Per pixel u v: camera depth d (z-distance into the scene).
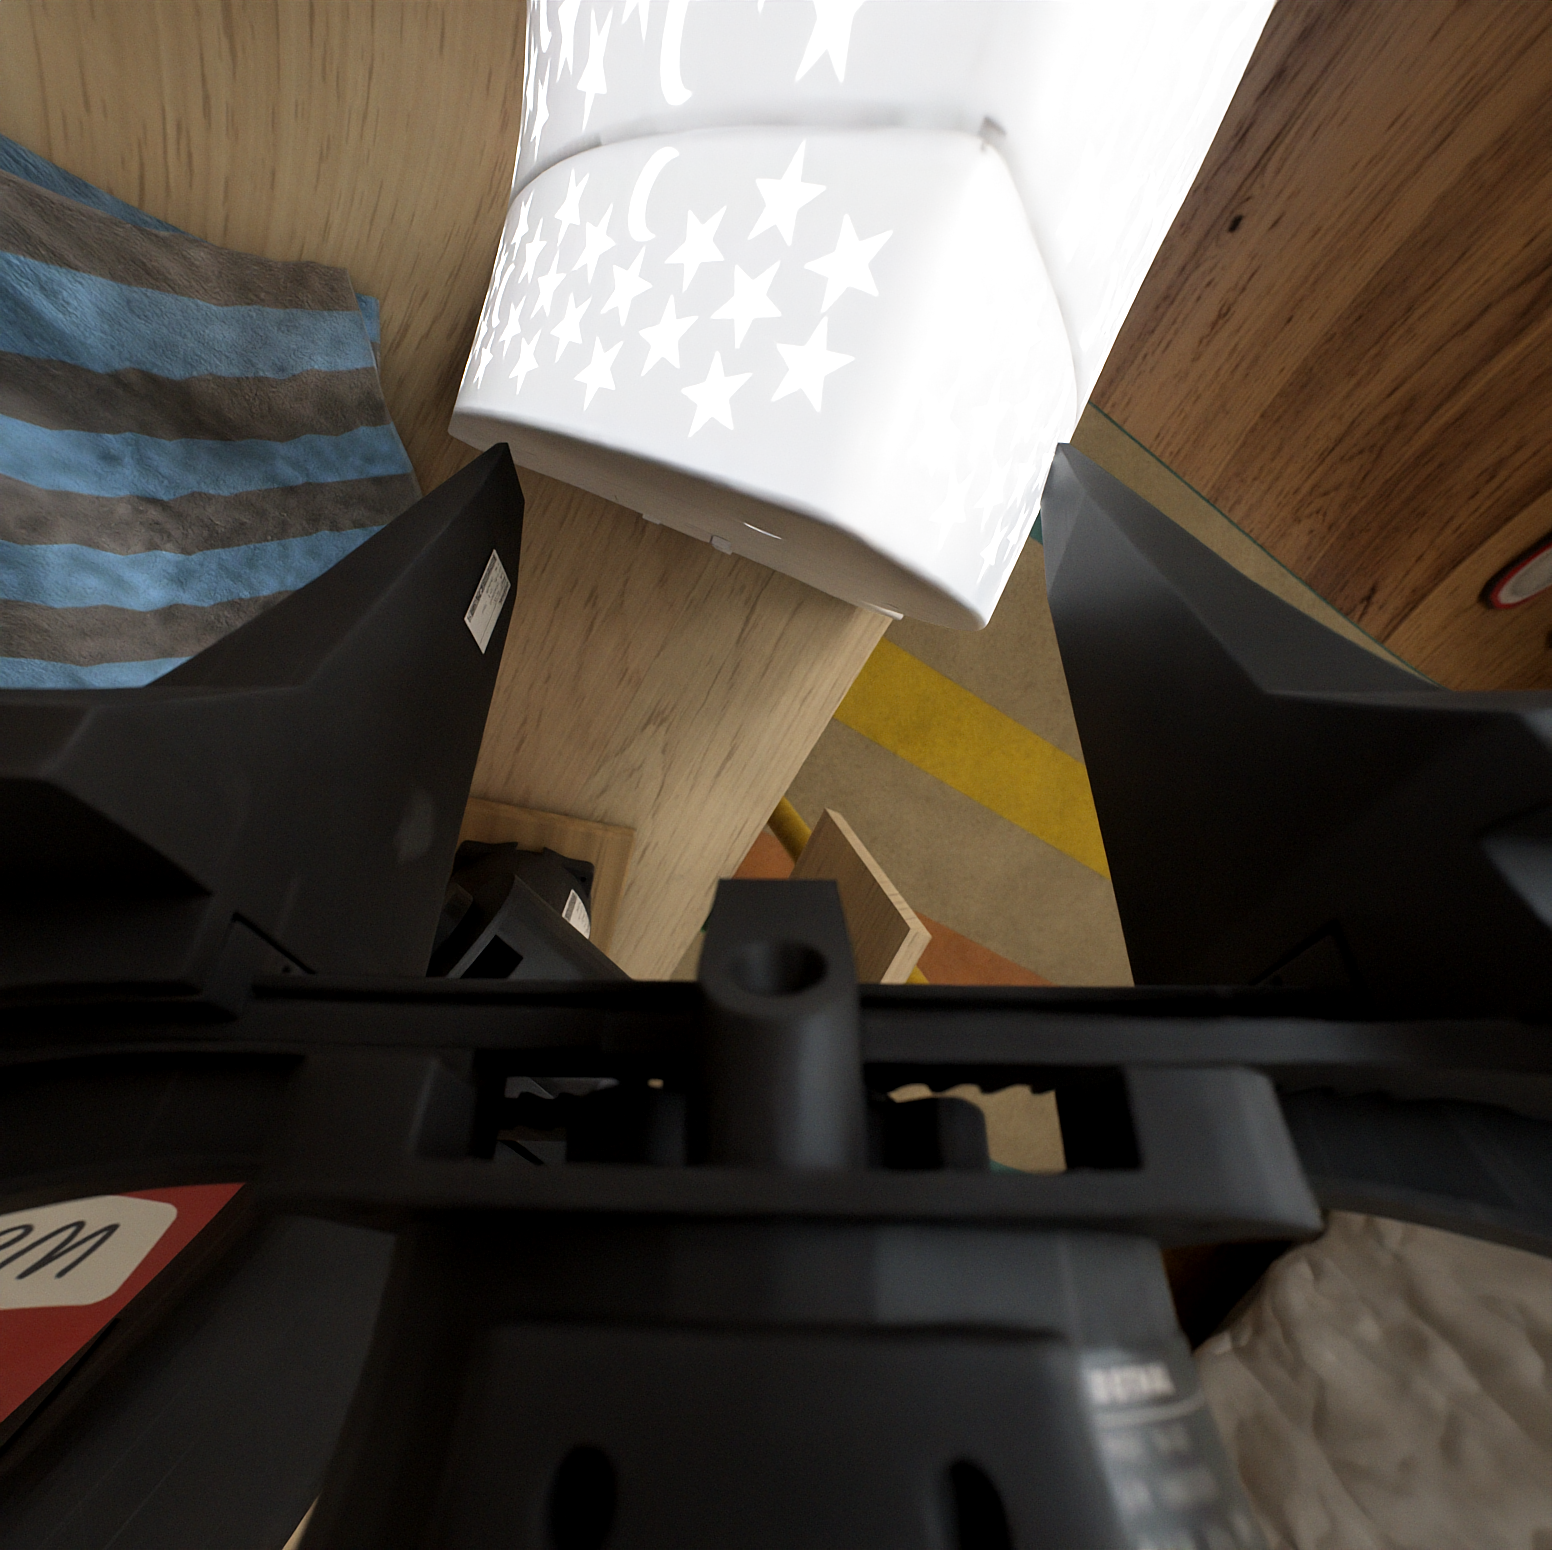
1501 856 0.054
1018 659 1.059
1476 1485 1.085
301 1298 0.177
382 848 0.093
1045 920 1.199
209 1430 0.169
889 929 0.301
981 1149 0.060
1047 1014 0.070
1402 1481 1.113
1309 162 0.931
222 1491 0.170
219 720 0.066
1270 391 0.999
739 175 0.080
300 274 0.256
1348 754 0.064
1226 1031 0.056
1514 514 1.103
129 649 0.277
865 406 0.074
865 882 0.335
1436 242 0.980
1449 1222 0.064
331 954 0.085
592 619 0.315
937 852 1.135
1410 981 0.059
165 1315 0.171
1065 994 0.070
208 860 0.066
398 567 0.090
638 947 0.365
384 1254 0.187
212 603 0.289
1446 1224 0.065
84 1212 0.352
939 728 1.074
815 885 0.066
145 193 0.259
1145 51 0.078
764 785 0.348
